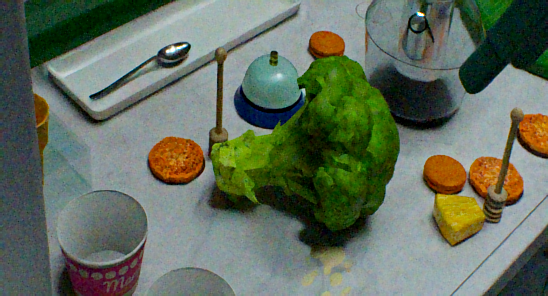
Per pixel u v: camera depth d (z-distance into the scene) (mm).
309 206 821
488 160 879
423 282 763
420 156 890
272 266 761
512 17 449
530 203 852
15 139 509
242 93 920
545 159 904
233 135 888
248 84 902
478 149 907
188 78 953
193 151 851
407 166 877
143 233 716
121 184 821
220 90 817
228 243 777
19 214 537
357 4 1099
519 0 442
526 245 809
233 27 1028
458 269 778
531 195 861
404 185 855
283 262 766
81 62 945
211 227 790
